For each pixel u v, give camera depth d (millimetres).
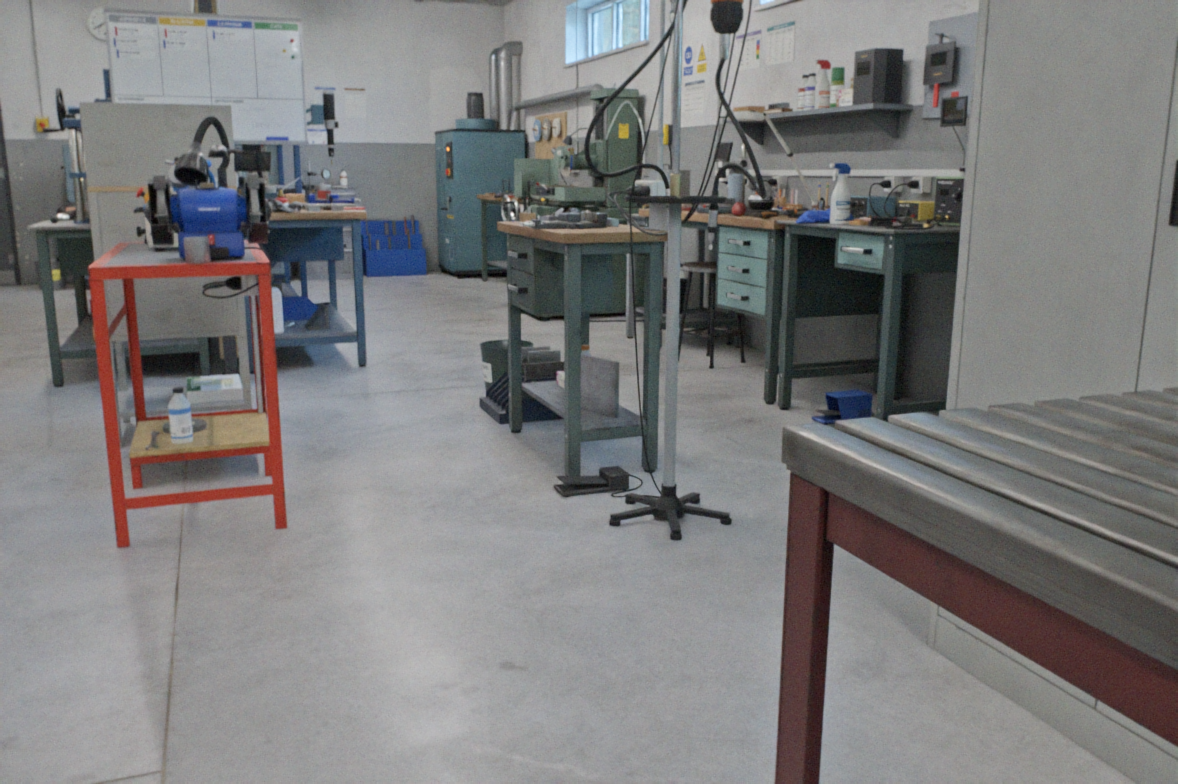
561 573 2638
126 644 2228
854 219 3991
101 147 3589
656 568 2674
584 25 8801
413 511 3119
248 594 2498
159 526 2976
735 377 5198
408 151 10428
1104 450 683
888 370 3748
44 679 2071
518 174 7685
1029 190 1862
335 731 1885
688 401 4645
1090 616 487
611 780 1736
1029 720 1929
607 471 3343
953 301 4379
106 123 3580
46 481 3405
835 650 2214
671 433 2991
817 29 5192
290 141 4963
